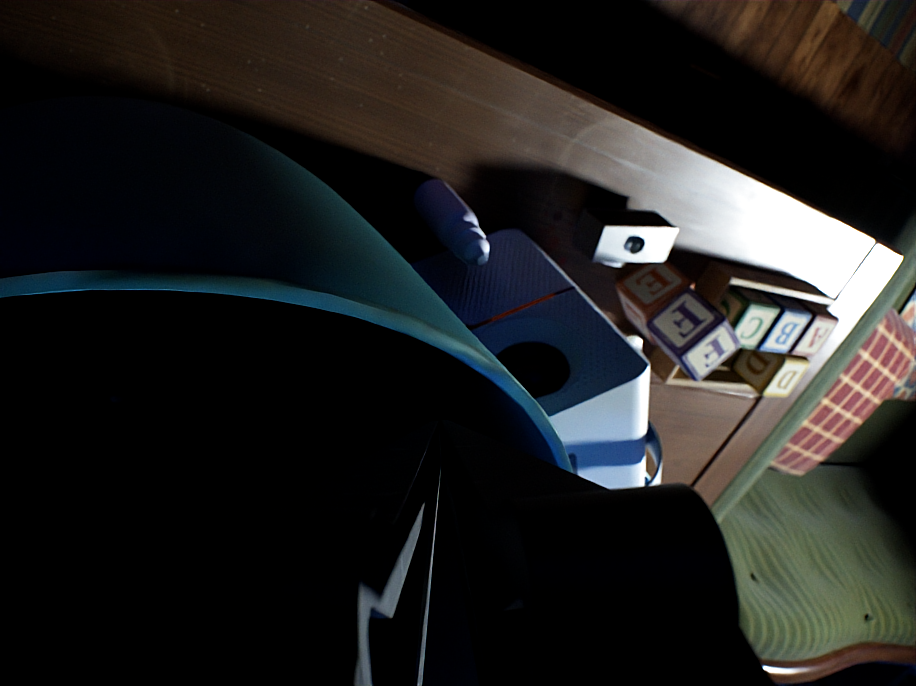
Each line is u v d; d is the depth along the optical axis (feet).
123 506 1.304
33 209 0.460
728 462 2.549
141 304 1.216
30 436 1.258
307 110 1.190
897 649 4.314
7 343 1.188
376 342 1.211
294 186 0.696
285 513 0.230
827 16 4.737
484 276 1.361
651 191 1.616
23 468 1.228
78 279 0.398
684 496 0.230
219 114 1.136
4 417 1.227
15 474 1.212
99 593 1.188
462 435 0.408
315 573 0.209
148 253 0.427
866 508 5.239
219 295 1.288
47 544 1.192
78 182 0.514
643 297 1.676
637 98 4.519
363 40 1.159
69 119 0.662
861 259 2.132
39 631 1.083
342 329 1.283
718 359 1.629
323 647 0.204
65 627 1.114
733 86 3.527
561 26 4.014
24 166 0.534
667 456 2.351
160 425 1.390
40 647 1.065
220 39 1.071
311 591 0.207
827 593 4.088
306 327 1.346
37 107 0.717
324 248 0.555
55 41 0.973
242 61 1.103
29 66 0.977
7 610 1.069
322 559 0.211
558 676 0.192
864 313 2.897
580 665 0.196
